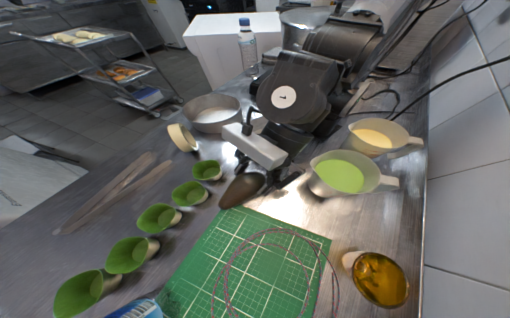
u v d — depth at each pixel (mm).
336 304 224
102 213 307
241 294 230
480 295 164
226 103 494
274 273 244
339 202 314
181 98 1801
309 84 121
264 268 248
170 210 307
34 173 739
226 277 240
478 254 183
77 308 209
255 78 529
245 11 2032
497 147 228
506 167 205
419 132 394
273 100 138
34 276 248
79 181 351
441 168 300
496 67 312
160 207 293
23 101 1924
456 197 243
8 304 228
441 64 544
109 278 225
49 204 319
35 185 621
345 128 443
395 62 605
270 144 173
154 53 2793
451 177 270
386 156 381
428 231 255
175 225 291
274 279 240
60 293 210
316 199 318
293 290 232
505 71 287
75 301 216
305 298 226
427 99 450
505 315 143
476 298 165
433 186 294
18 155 900
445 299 188
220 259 256
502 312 145
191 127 454
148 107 1553
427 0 234
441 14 457
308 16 330
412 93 545
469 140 277
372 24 139
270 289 233
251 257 257
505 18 368
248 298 227
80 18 1840
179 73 2315
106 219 300
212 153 395
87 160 1357
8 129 1618
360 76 178
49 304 228
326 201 315
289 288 233
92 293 233
